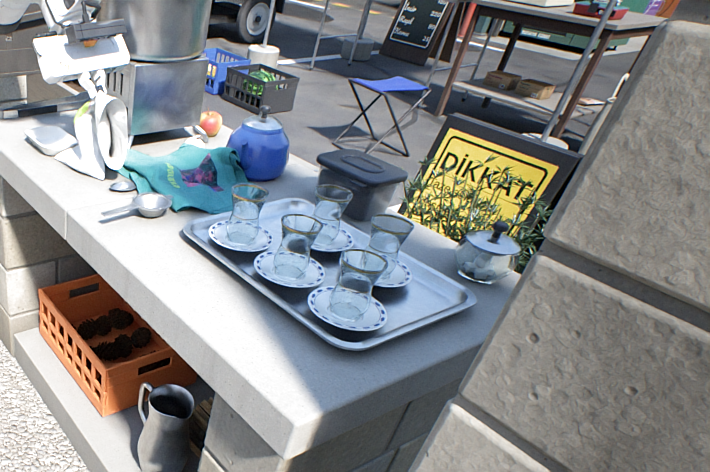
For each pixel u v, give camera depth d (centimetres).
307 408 71.8
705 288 33.8
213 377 82.6
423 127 391.0
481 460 48.9
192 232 101.9
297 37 608.2
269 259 96.6
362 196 109.4
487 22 658.2
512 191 182.8
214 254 96.3
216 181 122.8
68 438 160.7
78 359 158.4
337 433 76.8
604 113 334.2
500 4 357.8
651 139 34.1
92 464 149.2
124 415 155.5
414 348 82.2
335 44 588.8
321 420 72.1
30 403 171.6
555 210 39.8
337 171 111.2
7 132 143.4
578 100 340.4
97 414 155.4
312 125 384.3
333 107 418.1
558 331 41.3
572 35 600.9
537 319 42.3
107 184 121.6
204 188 116.1
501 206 185.7
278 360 78.8
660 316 36.1
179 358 155.6
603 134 36.2
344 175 110.0
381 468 100.0
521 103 366.9
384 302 90.4
